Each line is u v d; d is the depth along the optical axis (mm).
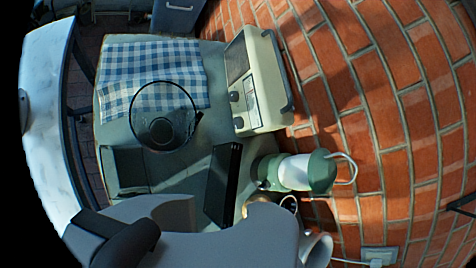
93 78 261
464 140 103
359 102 274
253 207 71
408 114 201
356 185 273
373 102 253
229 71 358
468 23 77
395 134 219
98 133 129
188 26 763
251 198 295
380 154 240
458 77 118
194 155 263
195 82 312
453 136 125
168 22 653
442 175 129
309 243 207
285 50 404
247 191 309
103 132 138
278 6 406
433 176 145
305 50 356
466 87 104
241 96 317
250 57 300
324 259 215
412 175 184
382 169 234
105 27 601
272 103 283
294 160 271
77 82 377
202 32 857
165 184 196
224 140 324
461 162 98
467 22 79
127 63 206
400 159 207
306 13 344
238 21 555
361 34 258
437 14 132
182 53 310
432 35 151
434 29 146
